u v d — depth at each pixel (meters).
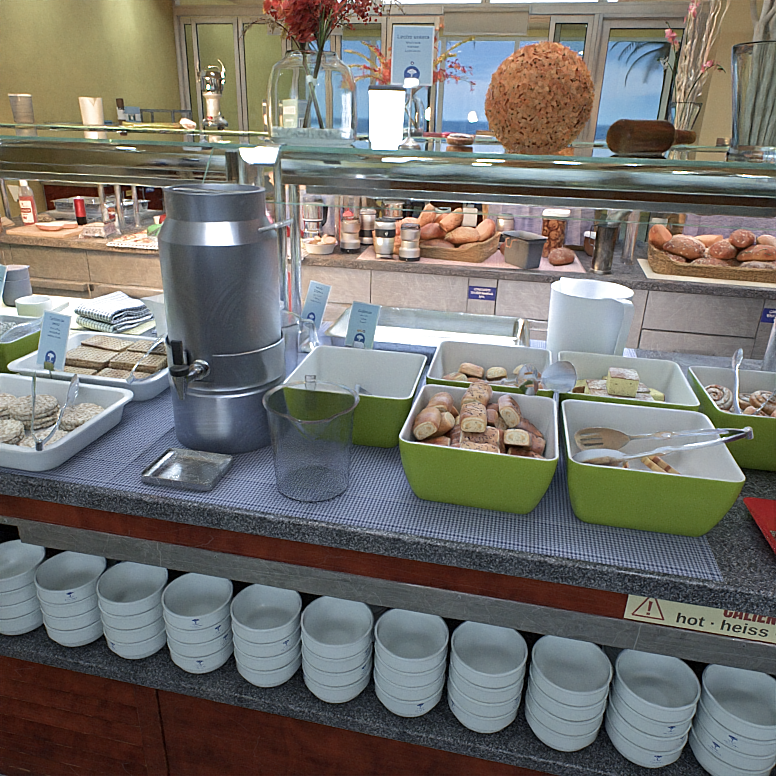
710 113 6.239
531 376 1.149
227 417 1.170
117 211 3.550
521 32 6.730
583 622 0.999
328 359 1.428
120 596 1.278
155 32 7.147
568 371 1.183
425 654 1.163
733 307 2.759
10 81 5.258
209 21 7.393
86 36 6.075
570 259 3.009
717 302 2.765
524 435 1.053
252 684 1.222
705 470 1.070
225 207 1.055
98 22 6.218
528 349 1.445
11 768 1.500
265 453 1.210
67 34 5.830
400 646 1.179
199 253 1.059
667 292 2.794
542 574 0.948
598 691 1.034
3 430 1.188
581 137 6.997
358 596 1.078
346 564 1.059
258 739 1.277
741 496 1.112
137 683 1.247
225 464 1.143
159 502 1.058
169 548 1.126
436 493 1.051
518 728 1.147
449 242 3.103
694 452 1.135
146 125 3.348
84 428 1.159
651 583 0.914
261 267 1.112
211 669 1.232
